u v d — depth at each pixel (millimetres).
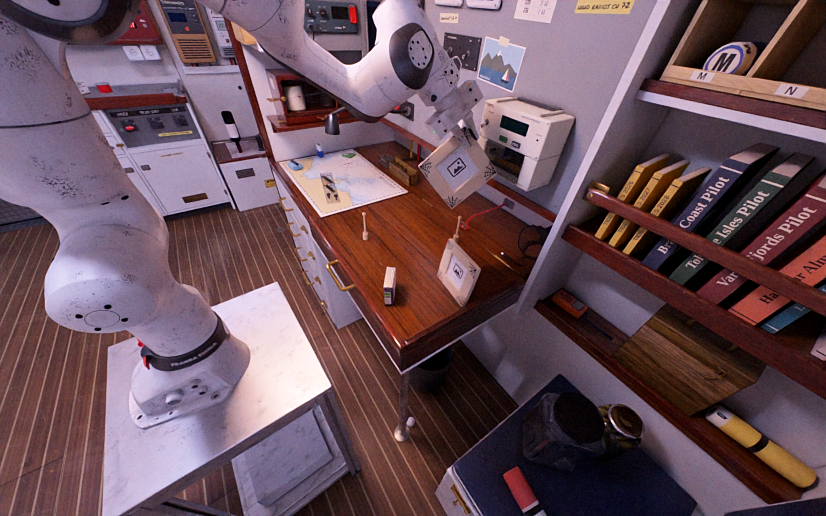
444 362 1456
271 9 327
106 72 1952
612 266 699
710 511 797
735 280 544
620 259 677
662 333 764
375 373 1488
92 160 318
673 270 687
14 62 251
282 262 2067
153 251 404
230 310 758
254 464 967
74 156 303
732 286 550
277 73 1155
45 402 1302
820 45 500
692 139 676
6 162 274
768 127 439
